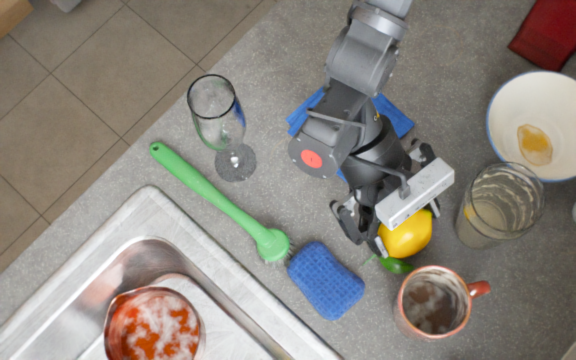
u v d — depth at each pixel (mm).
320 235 901
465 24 979
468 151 924
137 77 1997
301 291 861
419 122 939
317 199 915
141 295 1008
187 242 905
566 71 950
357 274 883
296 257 865
